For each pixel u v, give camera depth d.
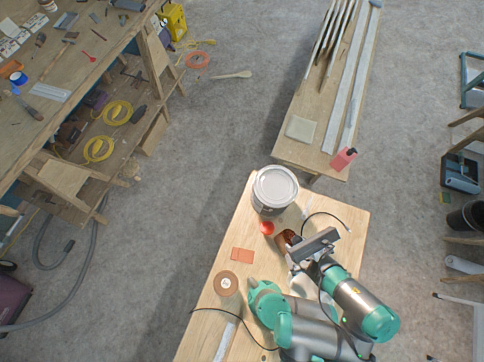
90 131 1.622
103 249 1.548
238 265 0.750
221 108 1.996
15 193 1.445
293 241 0.570
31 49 1.098
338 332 0.371
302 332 0.366
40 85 0.998
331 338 0.362
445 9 2.517
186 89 2.090
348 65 1.448
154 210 1.650
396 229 1.565
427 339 1.308
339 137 1.258
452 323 1.335
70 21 1.173
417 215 1.599
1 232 0.817
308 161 1.203
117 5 1.180
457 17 2.459
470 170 1.712
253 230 0.793
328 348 0.357
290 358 0.364
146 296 1.431
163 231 1.591
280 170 0.710
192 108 2.002
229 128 1.912
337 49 1.334
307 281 0.672
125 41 1.133
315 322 0.385
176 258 1.520
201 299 0.712
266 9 2.542
